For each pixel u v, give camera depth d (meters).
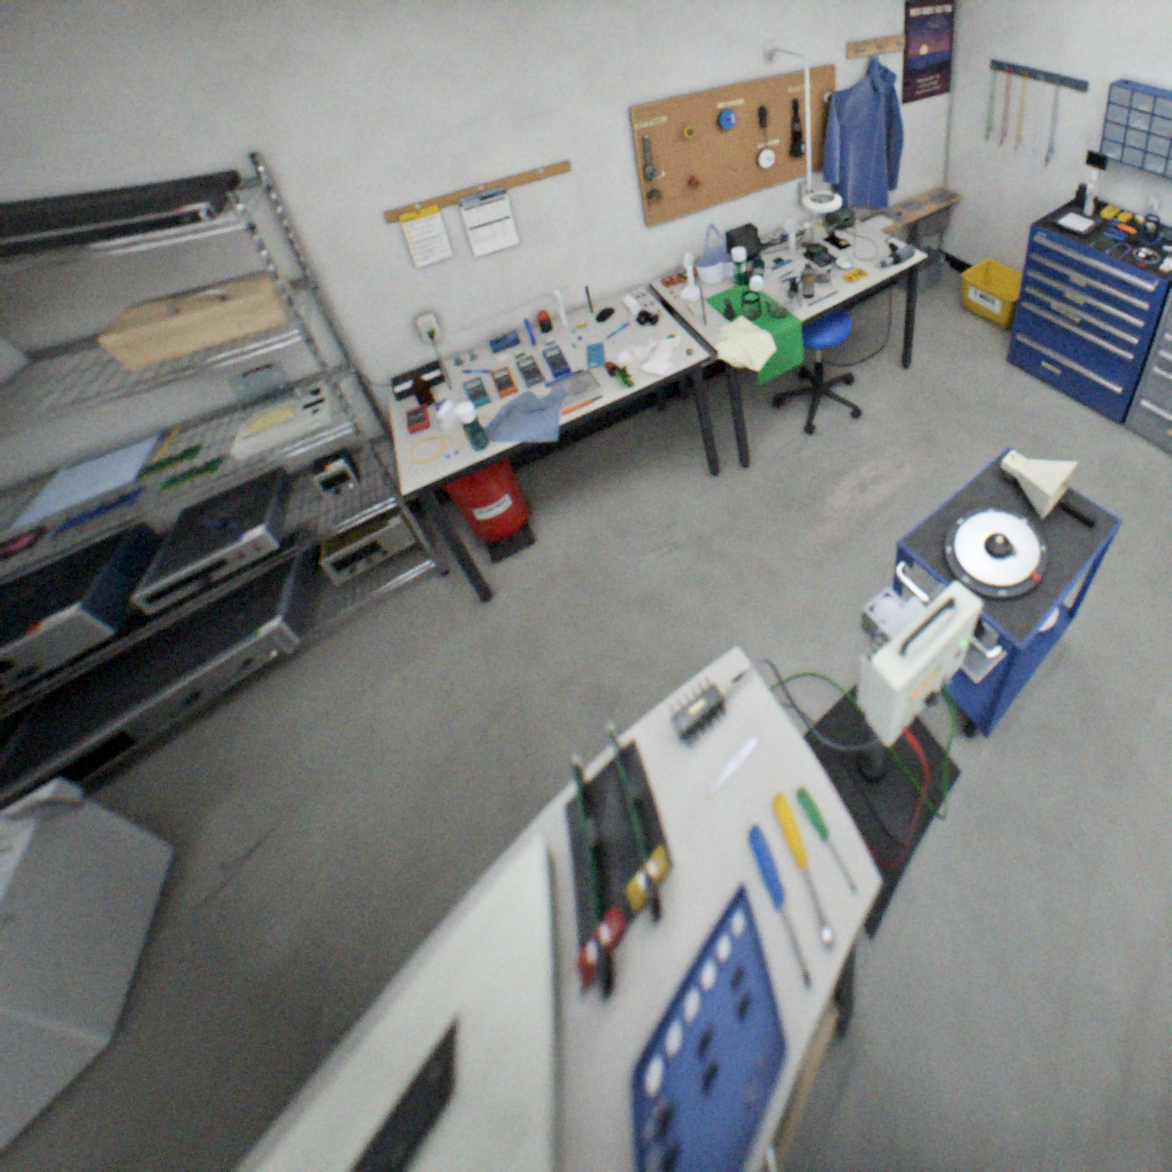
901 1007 1.226
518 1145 0.720
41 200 1.323
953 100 3.863
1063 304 2.910
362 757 1.575
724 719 1.083
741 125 2.832
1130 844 1.410
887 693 0.940
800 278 2.816
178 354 1.383
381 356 2.001
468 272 2.166
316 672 1.753
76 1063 1.283
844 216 3.231
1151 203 2.958
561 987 0.830
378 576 2.014
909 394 3.122
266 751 1.612
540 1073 0.746
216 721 1.683
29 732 1.551
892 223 3.607
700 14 2.520
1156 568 2.081
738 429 2.531
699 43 2.564
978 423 2.911
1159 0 2.649
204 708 1.712
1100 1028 1.225
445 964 0.808
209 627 1.688
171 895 1.441
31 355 1.441
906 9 3.329
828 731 1.609
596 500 2.431
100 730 1.526
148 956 1.382
